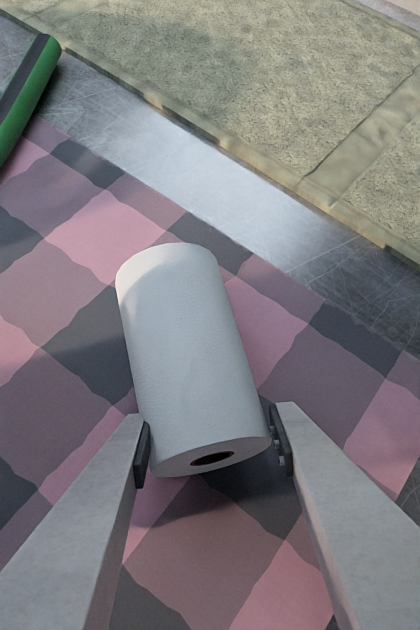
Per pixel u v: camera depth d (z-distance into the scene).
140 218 0.228
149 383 0.152
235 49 0.293
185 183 0.242
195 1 0.316
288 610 0.154
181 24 0.302
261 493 0.171
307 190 0.240
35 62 0.254
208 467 0.166
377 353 0.202
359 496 0.103
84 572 0.086
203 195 0.239
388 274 0.224
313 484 0.109
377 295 0.218
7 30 0.293
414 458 0.182
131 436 0.141
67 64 0.281
